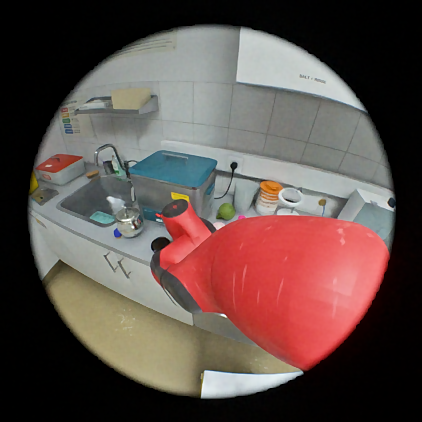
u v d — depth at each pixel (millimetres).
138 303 1315
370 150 647
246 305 91
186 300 183
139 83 796
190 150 903
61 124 1129
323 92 377
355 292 55
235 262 110
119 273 923
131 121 950
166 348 1080
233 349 1104
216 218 852
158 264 321
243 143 839
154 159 725
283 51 348
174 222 375
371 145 632
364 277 57
